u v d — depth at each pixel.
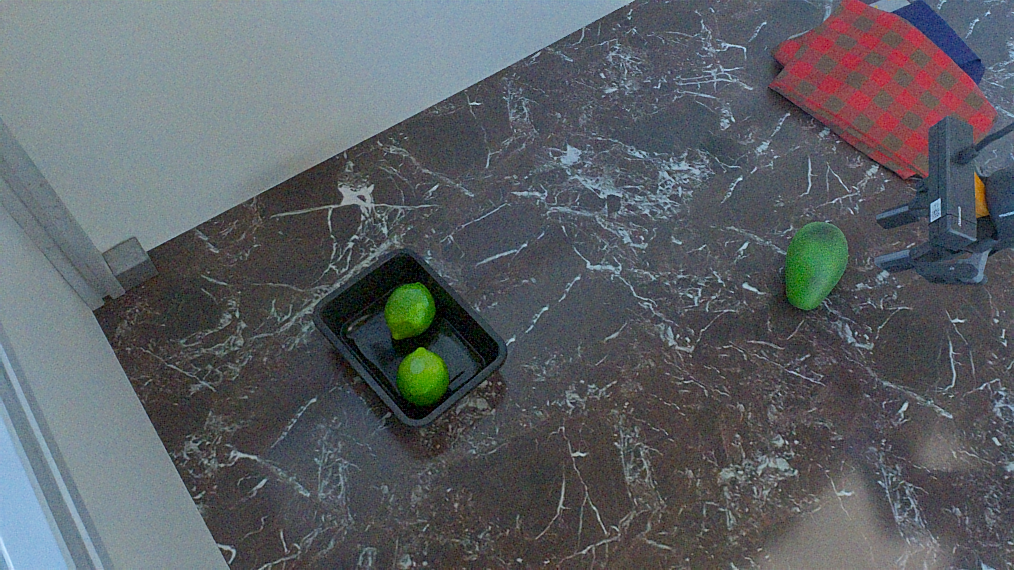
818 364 0.895
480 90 1.098
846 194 1.020
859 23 1.116
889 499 0.818
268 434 0.838
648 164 1.038
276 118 0.927
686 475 0.826
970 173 0.736
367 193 1.003
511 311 0.920
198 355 0.883
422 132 1.057
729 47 1.152
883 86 1.068
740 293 0.940
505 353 0.837
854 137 1.055
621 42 1.153
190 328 0.899
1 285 0.547
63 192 0.819
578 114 1.080
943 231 0.709
